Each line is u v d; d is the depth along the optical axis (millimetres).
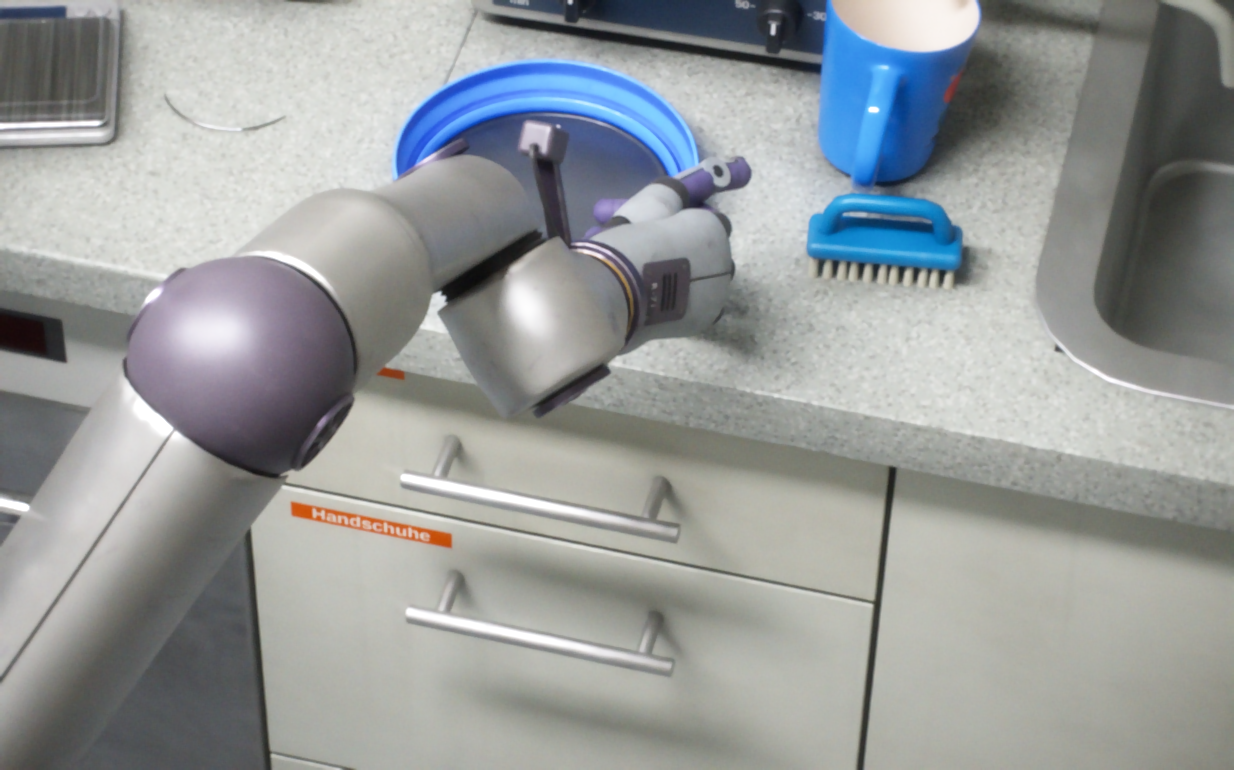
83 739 1569
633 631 2251
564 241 1870
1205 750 2193
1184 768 2210
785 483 2119
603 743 2338
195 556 1535
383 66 2231
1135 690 2170
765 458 2109
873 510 2117
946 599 2156
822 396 2039
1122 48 2247
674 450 2124
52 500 1539
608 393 2072
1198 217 2405
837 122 2134
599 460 2146
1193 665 2141
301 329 1509
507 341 1768
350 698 2373
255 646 2377
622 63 2236
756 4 2185
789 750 2295
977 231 2135
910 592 2159
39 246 2115
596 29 2234
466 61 2235
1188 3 2160
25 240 2119
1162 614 2117
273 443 1511
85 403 2235
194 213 2137
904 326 2079
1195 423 2028
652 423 2112
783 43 2202
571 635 2269
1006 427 2024
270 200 2145
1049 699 2196
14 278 2132
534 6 2224
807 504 2127
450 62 2234
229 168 2164
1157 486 2013
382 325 1568
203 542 1532
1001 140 2191
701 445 2115
